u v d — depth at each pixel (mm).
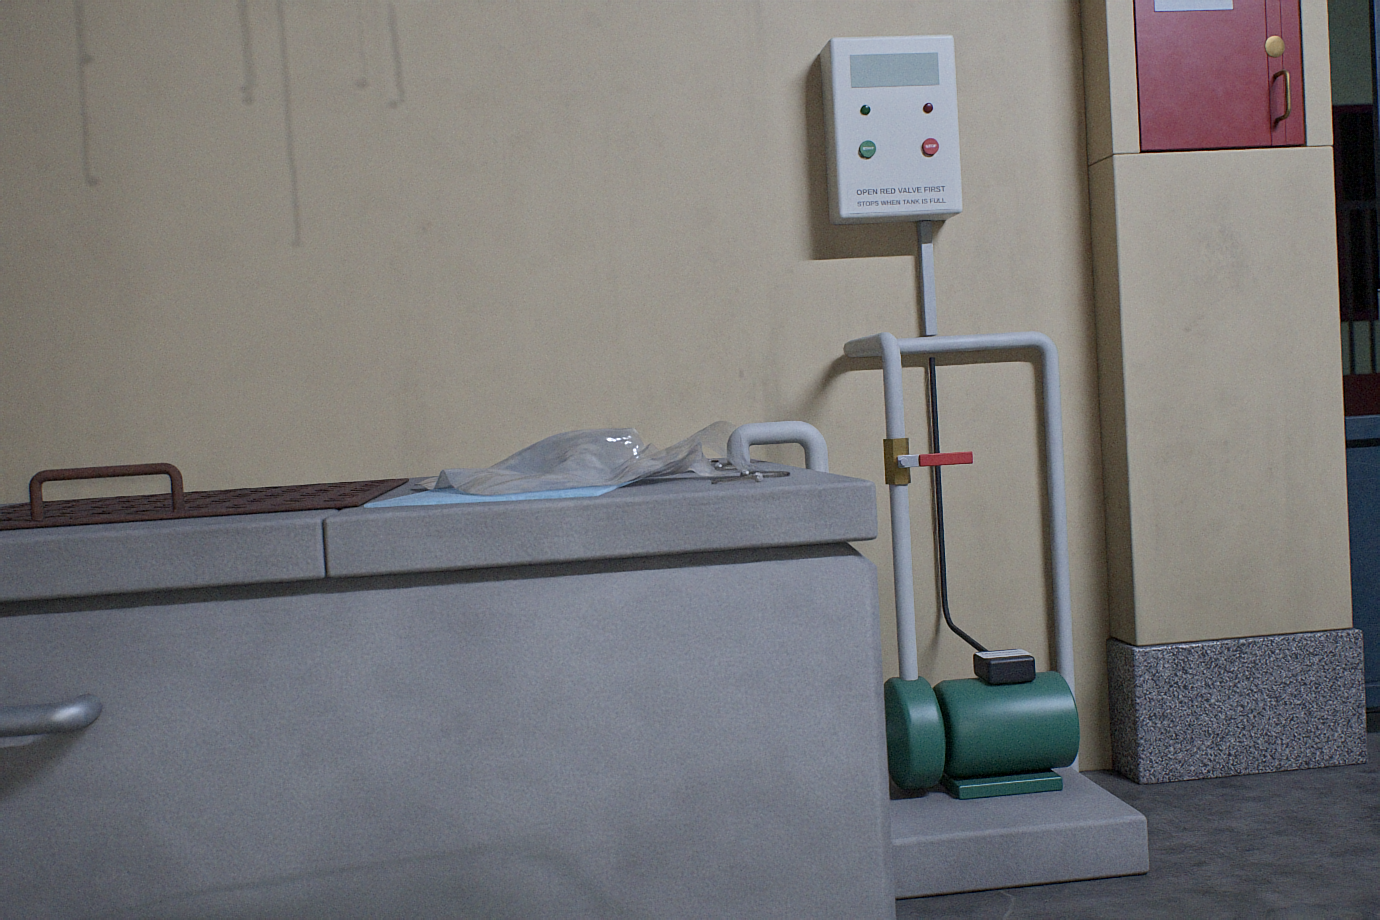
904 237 2081
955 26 2081
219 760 1194
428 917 1220
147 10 1941
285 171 1970
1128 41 2020
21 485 1940
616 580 1237
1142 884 1643
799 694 1254
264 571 1194
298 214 1974
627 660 1234
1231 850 1742
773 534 1247
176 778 1190
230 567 1191
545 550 1223
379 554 1205
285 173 1970
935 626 2105
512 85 2005
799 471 1499
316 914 1208
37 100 1927
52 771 1178
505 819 1225
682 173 2038
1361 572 2214
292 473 1984
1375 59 2189
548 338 2022
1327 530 2080
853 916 1266
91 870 1184
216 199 1960
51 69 1928
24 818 1176
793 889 1259
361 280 1987
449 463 2010
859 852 1265
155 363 1956
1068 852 1657
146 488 1960
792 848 1257
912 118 2000
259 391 1975
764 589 1247
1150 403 2041
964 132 2087
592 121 2020
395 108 1986
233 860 1198
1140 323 2035
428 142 1993
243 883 1200
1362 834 1773
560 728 1229
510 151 2007
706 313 2048
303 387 1982
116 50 1938
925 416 2093
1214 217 2044
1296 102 2056
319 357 1983
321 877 1208
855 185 1993
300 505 1305
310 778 1204
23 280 1932
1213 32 2038
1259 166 2050
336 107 1976
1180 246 2039
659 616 1237
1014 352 2107
